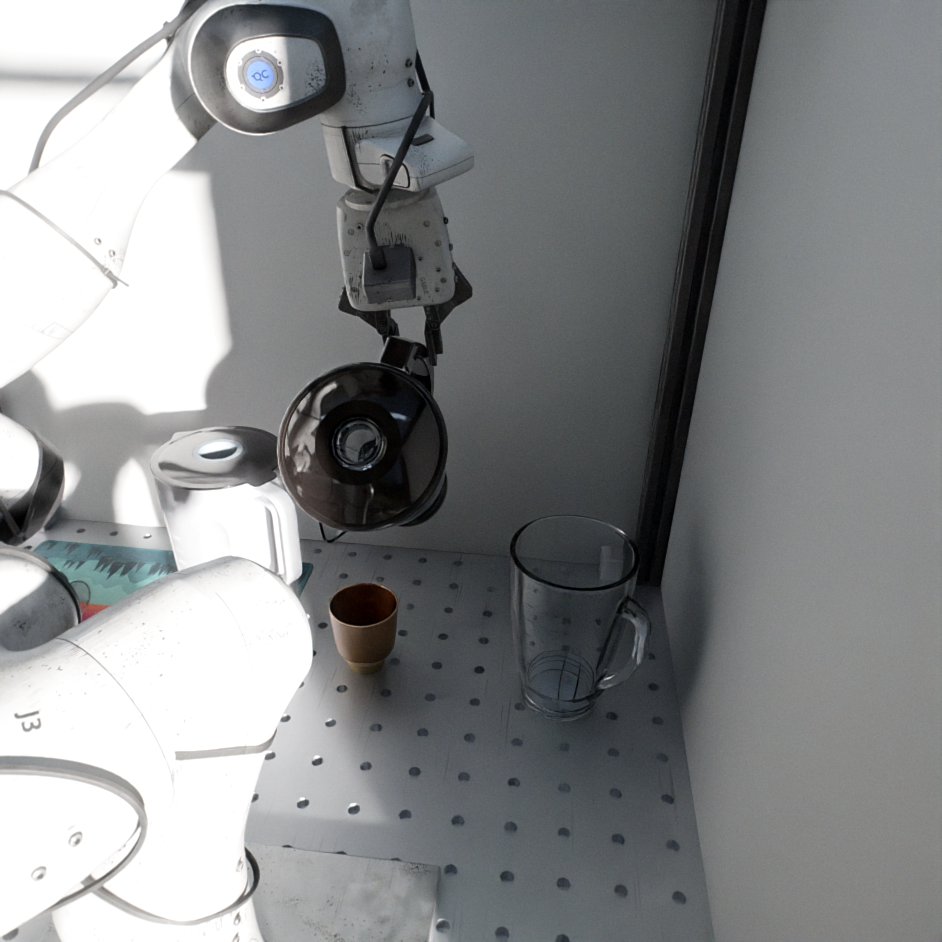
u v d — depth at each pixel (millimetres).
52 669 385
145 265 987
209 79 567
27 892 347
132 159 671
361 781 808
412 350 727
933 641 352
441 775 817
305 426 705
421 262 709
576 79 830
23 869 342
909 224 407
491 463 1073
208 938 468
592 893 711
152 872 450
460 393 1026
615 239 907
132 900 443
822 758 469
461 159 631
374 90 612
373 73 603
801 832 493
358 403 701
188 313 1013
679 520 990
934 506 360
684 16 791
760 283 691
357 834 756
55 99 899
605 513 1093
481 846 748
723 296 836
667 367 935
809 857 477
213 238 960
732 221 820
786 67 661
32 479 634
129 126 661
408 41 609
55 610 492
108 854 385
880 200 447
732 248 811
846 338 482
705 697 778
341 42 585
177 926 445
